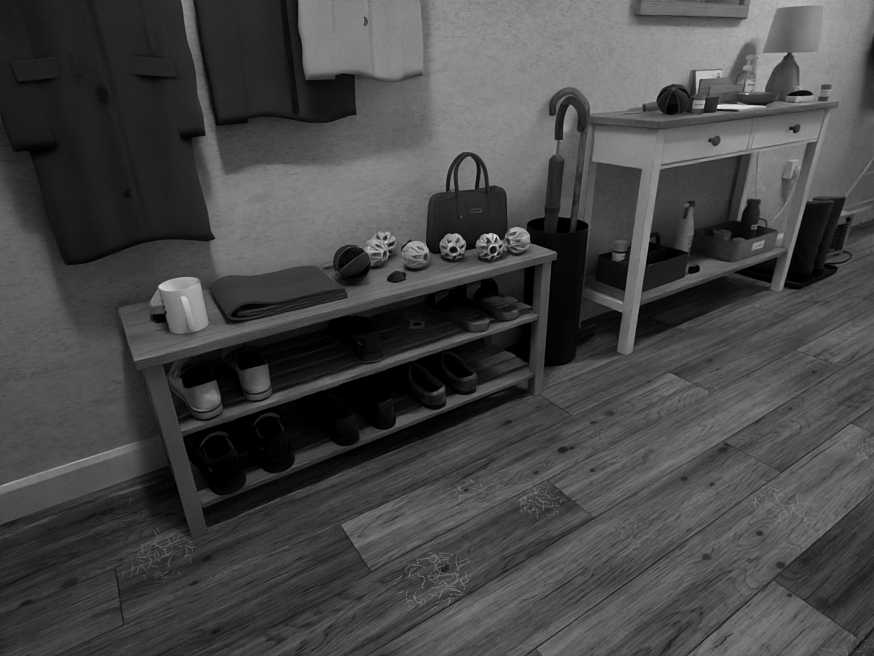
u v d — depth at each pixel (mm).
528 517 1291
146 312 1245
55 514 1337
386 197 1584
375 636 1031
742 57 2249
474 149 1692
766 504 1310
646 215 1766
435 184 1659
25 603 1114
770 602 1075
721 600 1082
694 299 2429
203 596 1118
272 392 1281
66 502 1373
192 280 1166
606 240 2186
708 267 2216
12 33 973
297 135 1386
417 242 1440
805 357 1941
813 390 1749
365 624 1054
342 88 1346
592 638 1017
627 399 1728
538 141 1819
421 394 1551
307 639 1029
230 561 1196
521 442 1546
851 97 2857
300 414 1548
